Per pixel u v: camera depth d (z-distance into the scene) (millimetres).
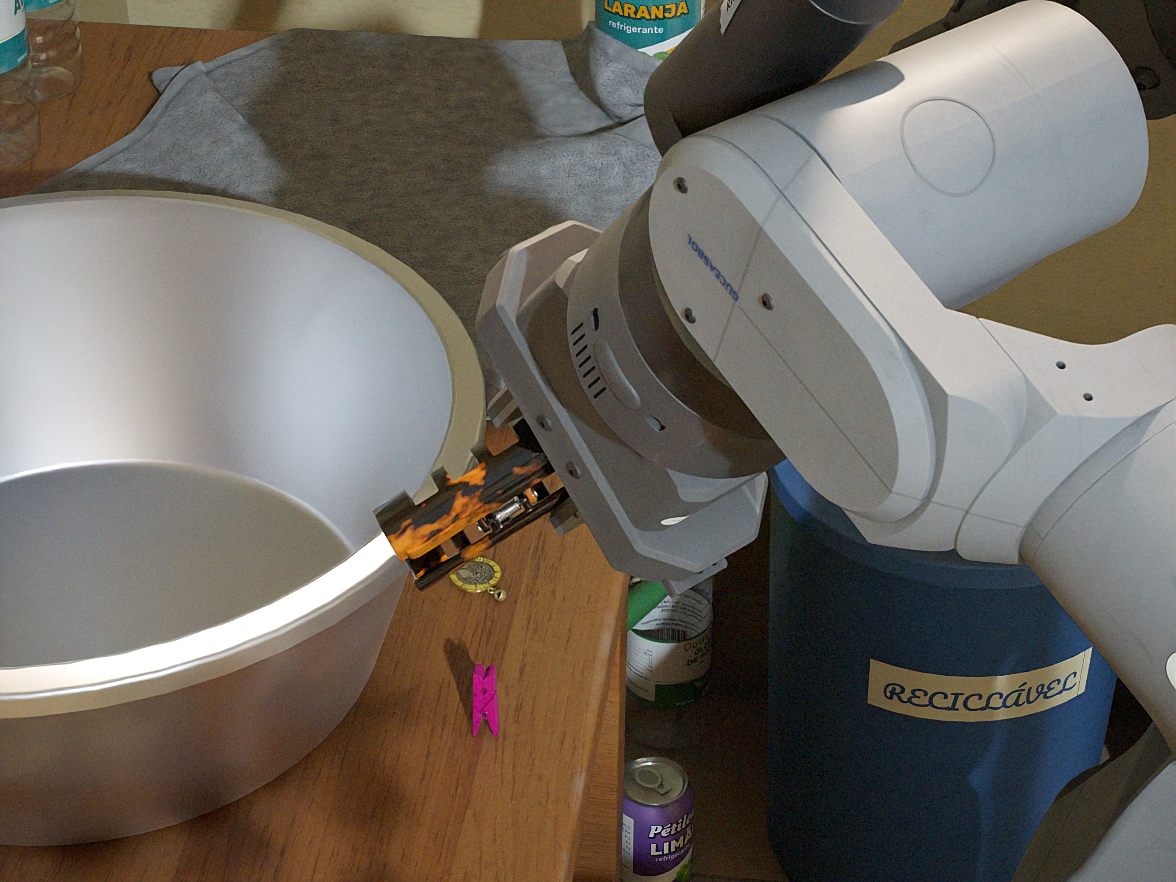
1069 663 1834
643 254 677
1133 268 1954
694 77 663
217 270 1166
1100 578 573
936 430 572
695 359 669
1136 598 567
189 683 901
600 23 1458
